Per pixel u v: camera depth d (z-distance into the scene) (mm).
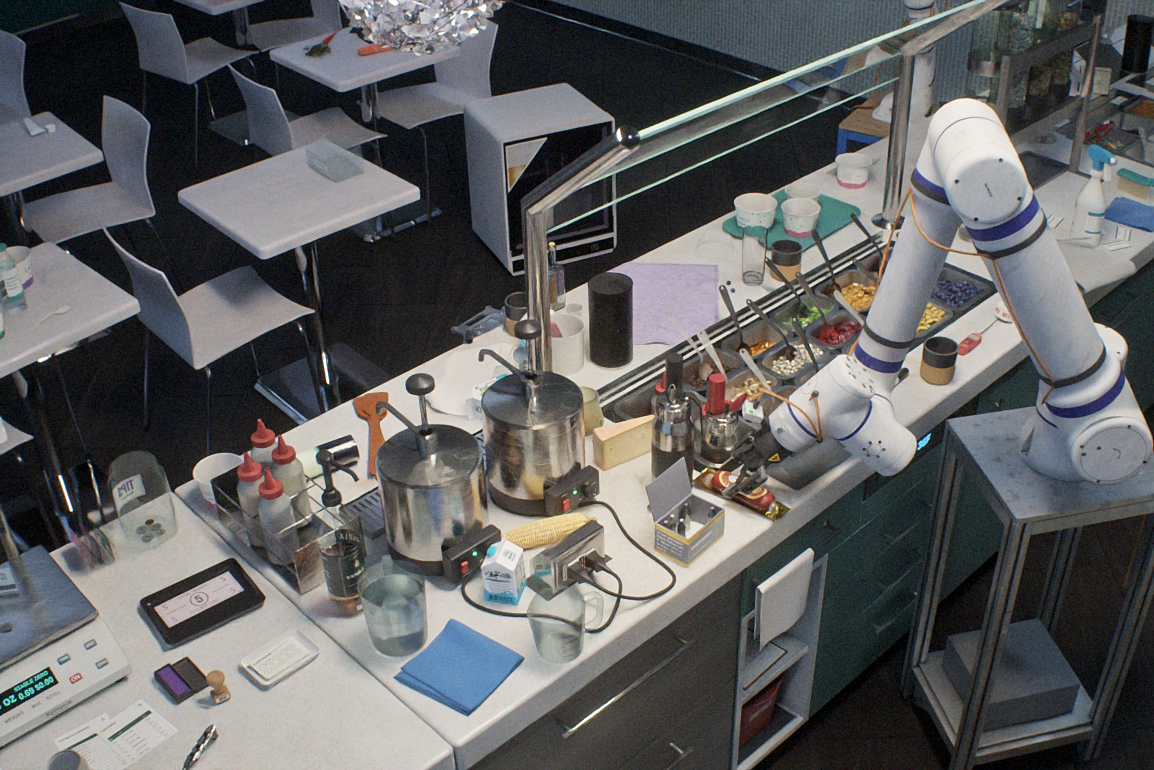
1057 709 2971
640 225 5441
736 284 3249
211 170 6039
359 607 2284
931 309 3143
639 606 2304
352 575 2240
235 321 3988
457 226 5471
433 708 2111
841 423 2383
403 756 2026
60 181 6014
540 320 2638
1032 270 2156
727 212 5528
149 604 2313
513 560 2281
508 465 2449
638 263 3345
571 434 2437
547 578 2316
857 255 3363
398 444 2341
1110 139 4064
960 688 3038
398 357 4628
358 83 4874
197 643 2238
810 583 2824
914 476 2928
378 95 5516
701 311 3140
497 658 2181
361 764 2013
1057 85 3602
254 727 2077
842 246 3408
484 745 2096
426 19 1770
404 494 2260
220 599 2325
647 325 3088
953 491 2838
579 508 2535
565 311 3156
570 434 2434
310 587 2345
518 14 7850
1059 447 2562
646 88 6753
